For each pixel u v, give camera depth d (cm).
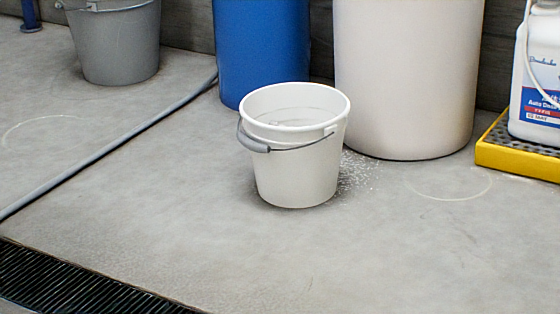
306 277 167.8
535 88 192.4
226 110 233.8
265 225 184.2
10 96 246.7
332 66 247.2
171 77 254.5
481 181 196.8
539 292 161.3
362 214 186.6
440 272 167.7
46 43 282.1
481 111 227.9
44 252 178.3
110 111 235.8
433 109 199.7
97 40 242.5
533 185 194.5
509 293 161.4
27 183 203.3
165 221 186.9
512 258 170.9
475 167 202.5
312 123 199.8
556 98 190.8
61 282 169.3
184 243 179.4
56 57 271.3
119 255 176.5
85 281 169.3
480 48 222.0
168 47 275.3
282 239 179.4
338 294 162.9
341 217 185.9
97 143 219.7
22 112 237.2
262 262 172.6
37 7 299.2
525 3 211.3
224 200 193.6
